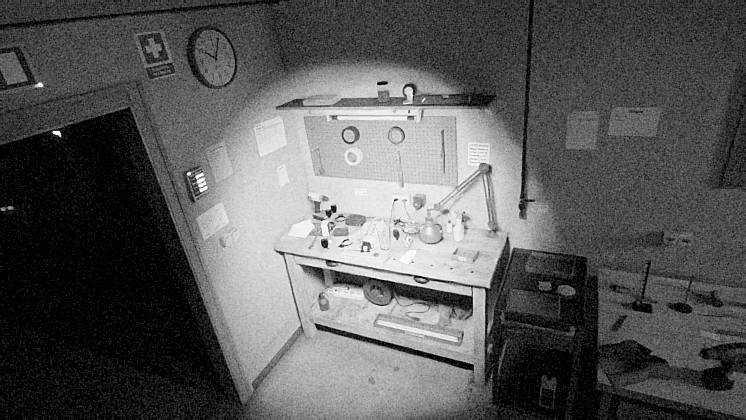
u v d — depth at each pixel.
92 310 4.020
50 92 1.642
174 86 2.130
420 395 2.737
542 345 2.108
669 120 2.053
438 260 2.510
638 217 2.320
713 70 1.895
